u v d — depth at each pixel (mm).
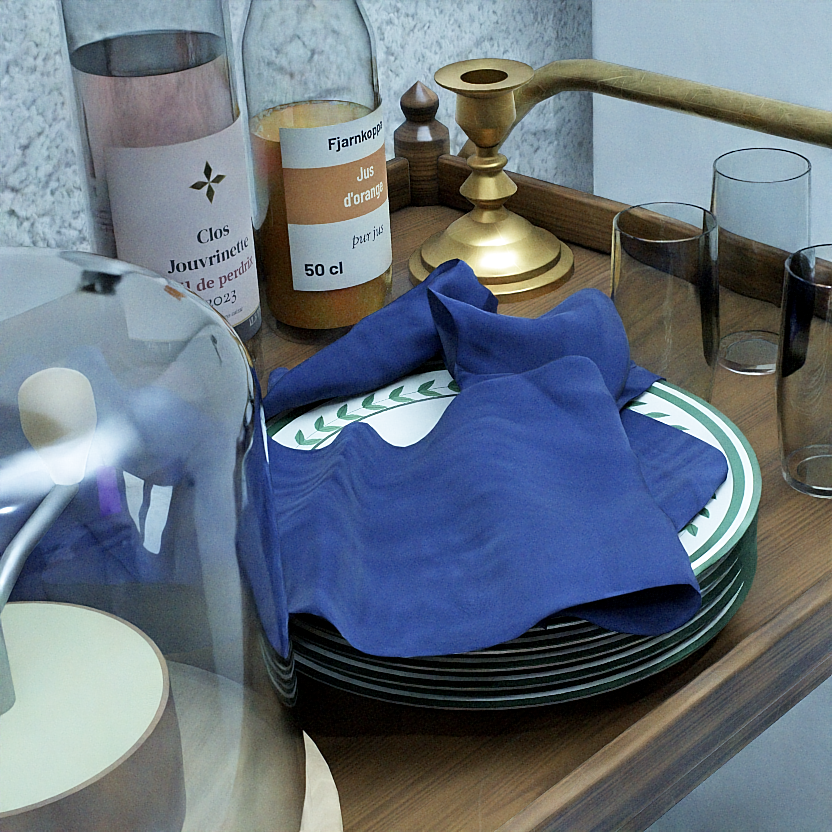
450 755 660
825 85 1138
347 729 676
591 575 629
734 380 897
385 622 640
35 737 560
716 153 1194
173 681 670
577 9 1279
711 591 678
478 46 1217
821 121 989
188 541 705
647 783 623
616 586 623
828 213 1174
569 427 728
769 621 670
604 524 670
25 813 531
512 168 1279
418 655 626
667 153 1211
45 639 605
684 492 703
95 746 555
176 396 858
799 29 1130
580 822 599
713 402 879
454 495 701
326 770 626
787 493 804
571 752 658
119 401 811
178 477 829
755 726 680
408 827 628
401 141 1098
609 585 624
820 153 1159
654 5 1171
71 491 608
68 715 569
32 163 988
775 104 1010
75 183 1013
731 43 1156
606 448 718
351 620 634
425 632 634
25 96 973
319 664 679
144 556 719
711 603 685
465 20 1200
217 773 624
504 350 759
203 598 651
